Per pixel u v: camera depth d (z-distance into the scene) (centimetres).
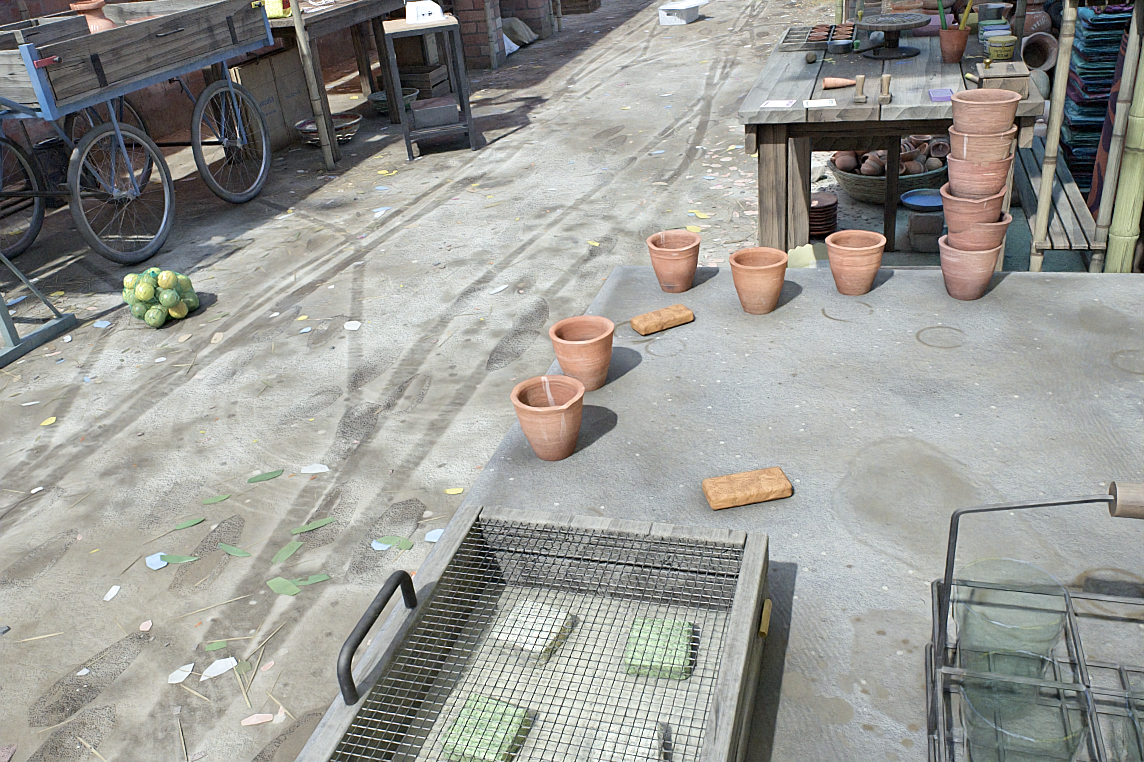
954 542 49.8
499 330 318.8
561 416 84.4
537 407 84.0
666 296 118.1
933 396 91.2
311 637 196.2
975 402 89.5
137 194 404.2
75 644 201.6
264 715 178.6
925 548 72.2
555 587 70.3
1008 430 84.9
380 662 56.5
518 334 314.4
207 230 450.1
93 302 380.8
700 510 79.1
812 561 72.2
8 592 219.5
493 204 440.3
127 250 435.5
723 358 102.3
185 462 263.4
